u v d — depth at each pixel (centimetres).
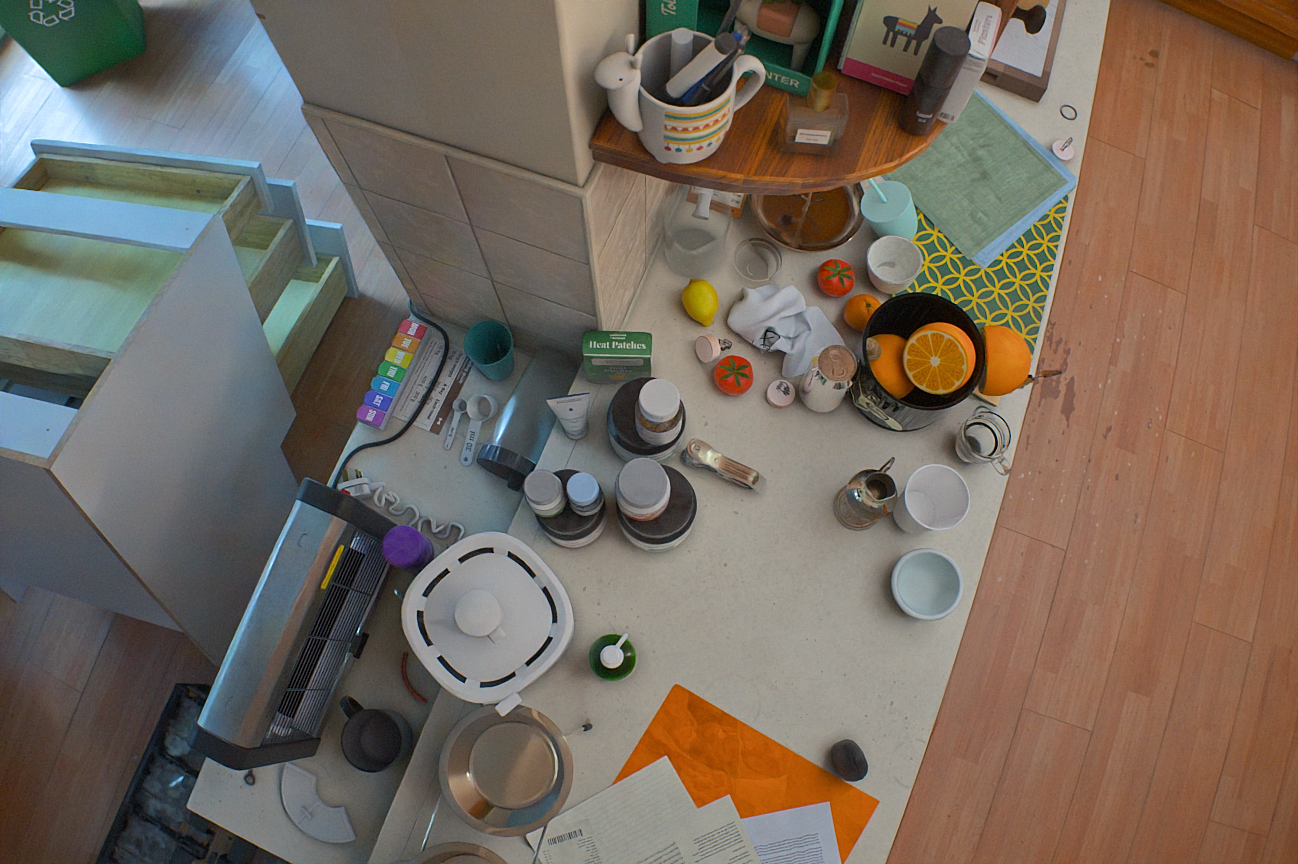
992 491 125.5
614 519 124.0
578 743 115.1
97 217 155.0
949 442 127.6
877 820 112.2
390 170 96.4
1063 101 146.1
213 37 259.5
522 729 112.7
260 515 197.3
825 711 116.5
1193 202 244.8
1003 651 206.8
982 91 146.2
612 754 114.7
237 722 98.6
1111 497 218.2
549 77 70.6
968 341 116.1
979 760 199.2
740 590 121.2
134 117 250.6
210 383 165.4
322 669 125.5
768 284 134.6
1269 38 260.0
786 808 112.7
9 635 204.1
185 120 249.9
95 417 130.7
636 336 119.6
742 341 131.9
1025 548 214.3
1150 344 230.9
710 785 113.5
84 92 254.1
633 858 110.6
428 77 76.8
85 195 171.8
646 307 133.3
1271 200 246.2
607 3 71.4
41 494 129.9
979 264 135.5
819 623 120.0
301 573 104.0
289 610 102.7
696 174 81.7
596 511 112.5
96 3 230.0
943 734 201.1
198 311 156.2
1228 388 227.4
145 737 198.0
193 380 159.0
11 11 216.8
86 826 190.7
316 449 220.1
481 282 119.6
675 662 118.3
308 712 116.1
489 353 140.8
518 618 106.2
